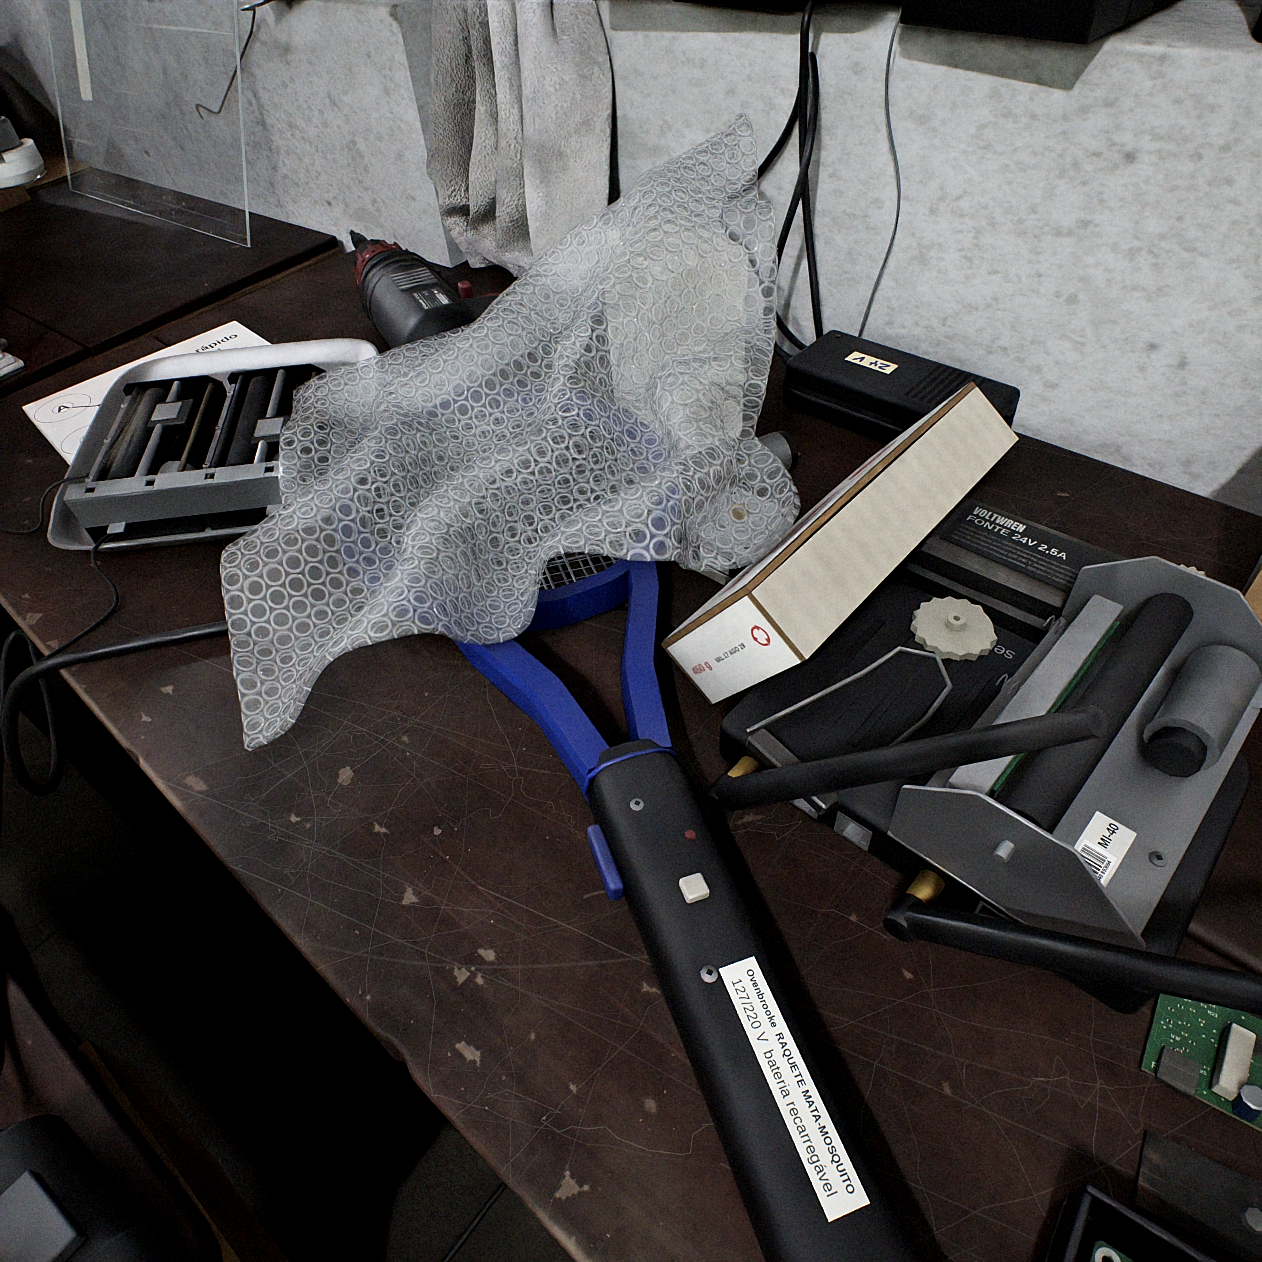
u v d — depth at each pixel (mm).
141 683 400
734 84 532
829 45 483
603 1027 277
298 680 395
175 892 1226
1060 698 293
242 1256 781
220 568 457
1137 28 414
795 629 306
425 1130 987
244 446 473
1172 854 277
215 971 1138
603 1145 253
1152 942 259
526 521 439
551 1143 254
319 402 548
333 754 363
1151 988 211
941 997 277
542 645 401
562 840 327
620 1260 233
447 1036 278
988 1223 233
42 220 879
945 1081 259
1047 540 383
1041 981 278
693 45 532
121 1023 1095
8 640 668
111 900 1222
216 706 387
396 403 567
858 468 441
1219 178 408
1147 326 469
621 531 422
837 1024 273
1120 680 279
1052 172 452
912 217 514
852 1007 277
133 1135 506
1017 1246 229
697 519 419
